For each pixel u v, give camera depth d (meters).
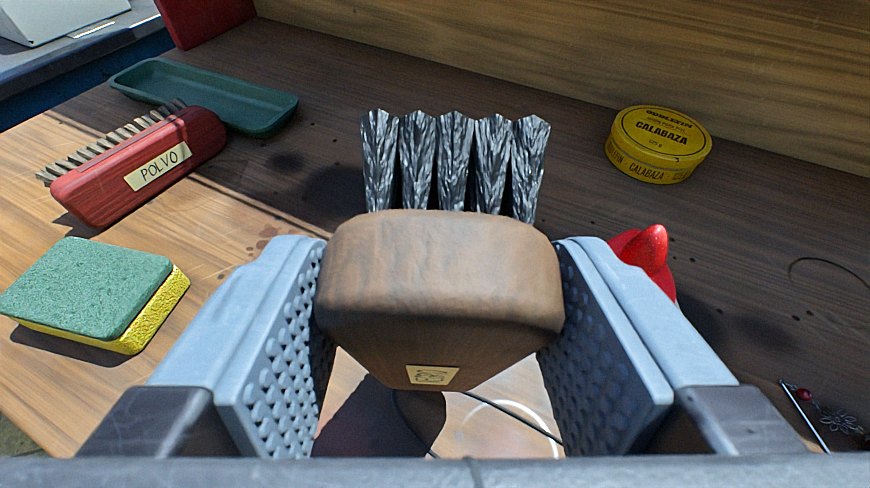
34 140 0.390
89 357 0.248
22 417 0.224
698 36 0.358
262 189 0.350
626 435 0.055
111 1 0.527
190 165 0.356
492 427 0.226
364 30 0.524
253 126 0.374
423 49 0.503
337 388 0.239
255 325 0.058
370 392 0.237
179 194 0.344
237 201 0.339
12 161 0.369
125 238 0.311
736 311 0.278
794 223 0.335
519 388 0.241
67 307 0.235
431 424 0.226
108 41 0.503
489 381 0.243
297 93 0.454
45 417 0.224
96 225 0.306
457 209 0.076
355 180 0.359
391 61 0.508
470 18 0.445
